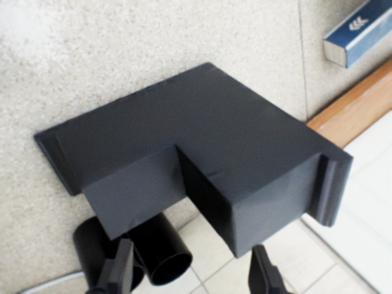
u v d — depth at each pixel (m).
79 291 0.565
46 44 0.315
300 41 0.511
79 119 0.368
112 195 0.314
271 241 0.556
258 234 0.310
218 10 0.399
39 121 0.355
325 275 0.500
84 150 0.329
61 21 0.311
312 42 0.527
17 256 0.445
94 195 0.302
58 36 0.317
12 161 0.364
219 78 0.398
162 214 0.540
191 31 0.395
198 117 0.346
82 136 0.345
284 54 0.507
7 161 0.361
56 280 0.509
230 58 0.452
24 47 0.307
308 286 0.499
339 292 0.481
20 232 0.425
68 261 0.506
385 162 0.602
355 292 0.475
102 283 0.173
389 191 0.567
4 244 0.422
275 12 0.450
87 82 0.360
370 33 0.516
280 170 0.279
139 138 0.332
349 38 0.512
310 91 0.602
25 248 0.445
